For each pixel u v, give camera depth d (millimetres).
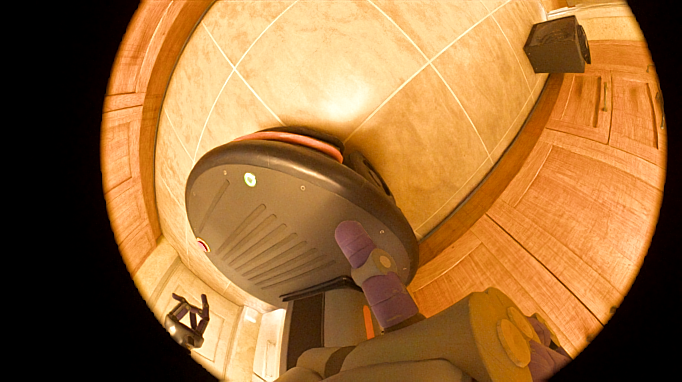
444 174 533
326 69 379
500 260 278
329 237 209
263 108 367
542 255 193
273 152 170
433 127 479
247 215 175
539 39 377
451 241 499
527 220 293
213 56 267
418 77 431
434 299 318
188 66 231
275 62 341
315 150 255
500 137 550
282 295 237
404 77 424
